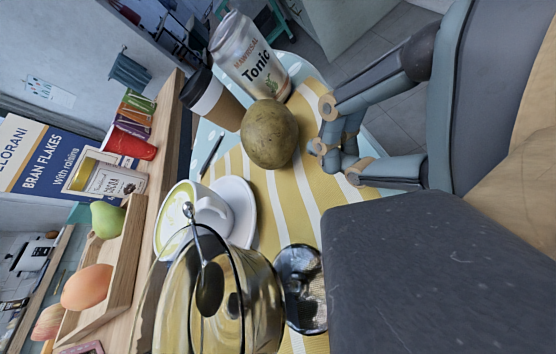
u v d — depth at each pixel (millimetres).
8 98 2071
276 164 188
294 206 199
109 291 293
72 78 2072
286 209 204
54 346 385
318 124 215
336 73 1363
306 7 1106
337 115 89
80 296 304
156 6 3577
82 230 1541
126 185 436
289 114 193
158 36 2682
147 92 2376
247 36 190
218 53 199
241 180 247
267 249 203
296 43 1833
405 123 947
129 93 671
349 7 1161
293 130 189
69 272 1376
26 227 1589
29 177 451
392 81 60
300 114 240
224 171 313
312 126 220
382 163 94
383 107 1049
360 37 1328
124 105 640
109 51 1953
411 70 55
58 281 1312
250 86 231
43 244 1438
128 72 2065
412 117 935
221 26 217
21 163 442
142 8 3082
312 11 1129
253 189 251
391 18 1213
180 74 746
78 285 308
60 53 1881
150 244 337
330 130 100
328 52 1360
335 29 1244
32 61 1885
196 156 408
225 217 212
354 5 1159
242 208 239
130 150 469
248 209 230
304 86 251
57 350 480
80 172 377
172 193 231
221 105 249
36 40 1770
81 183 382
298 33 1869
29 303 1250
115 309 287
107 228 379
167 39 3199
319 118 216
